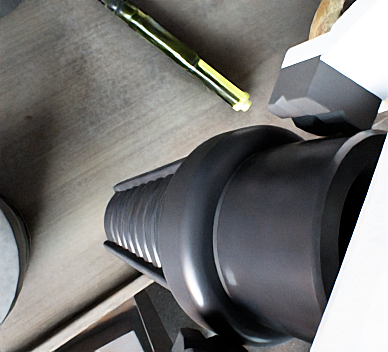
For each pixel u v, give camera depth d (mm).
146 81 239
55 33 228
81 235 224
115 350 805
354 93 75
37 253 217
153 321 632
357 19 64
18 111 220
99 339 845
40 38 226
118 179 231
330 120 79
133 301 919
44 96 224
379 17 62
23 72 222
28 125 221
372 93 77
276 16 264
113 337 822
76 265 222
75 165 225
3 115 218
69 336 210
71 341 879
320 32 223
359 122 76
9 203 202
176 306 1091
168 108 241
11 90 220
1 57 220
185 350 75
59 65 227
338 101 74
